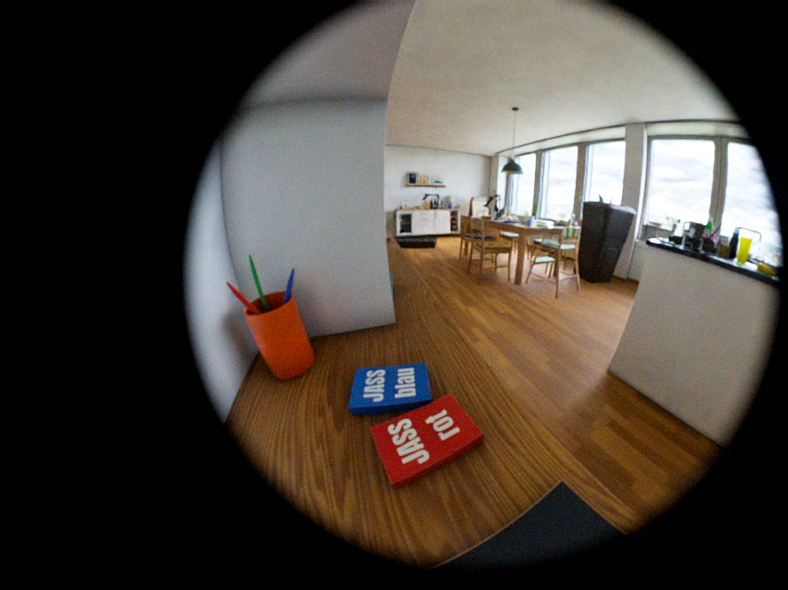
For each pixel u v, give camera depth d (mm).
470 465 137
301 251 233
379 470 120
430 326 347
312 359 220
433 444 143
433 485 117
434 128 3599
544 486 117
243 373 158
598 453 661
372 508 88
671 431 658
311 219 229
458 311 1917
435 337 319
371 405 171
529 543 70
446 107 2663
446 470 131
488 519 93
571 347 1442
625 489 469
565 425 832
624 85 1455
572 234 2269
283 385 172
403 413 183
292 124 169
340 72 135
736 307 511
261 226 190
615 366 1127
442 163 5420
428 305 419
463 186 5980
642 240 2783
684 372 729
